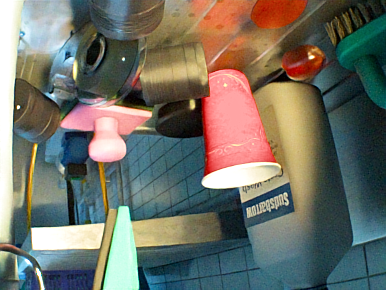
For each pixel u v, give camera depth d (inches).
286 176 16.44
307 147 16.91
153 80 13.40
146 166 49.25
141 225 22.17
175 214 37.93
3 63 6.67
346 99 21.14
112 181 61.18
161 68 13.38
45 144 85.21
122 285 2.05
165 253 27.92
